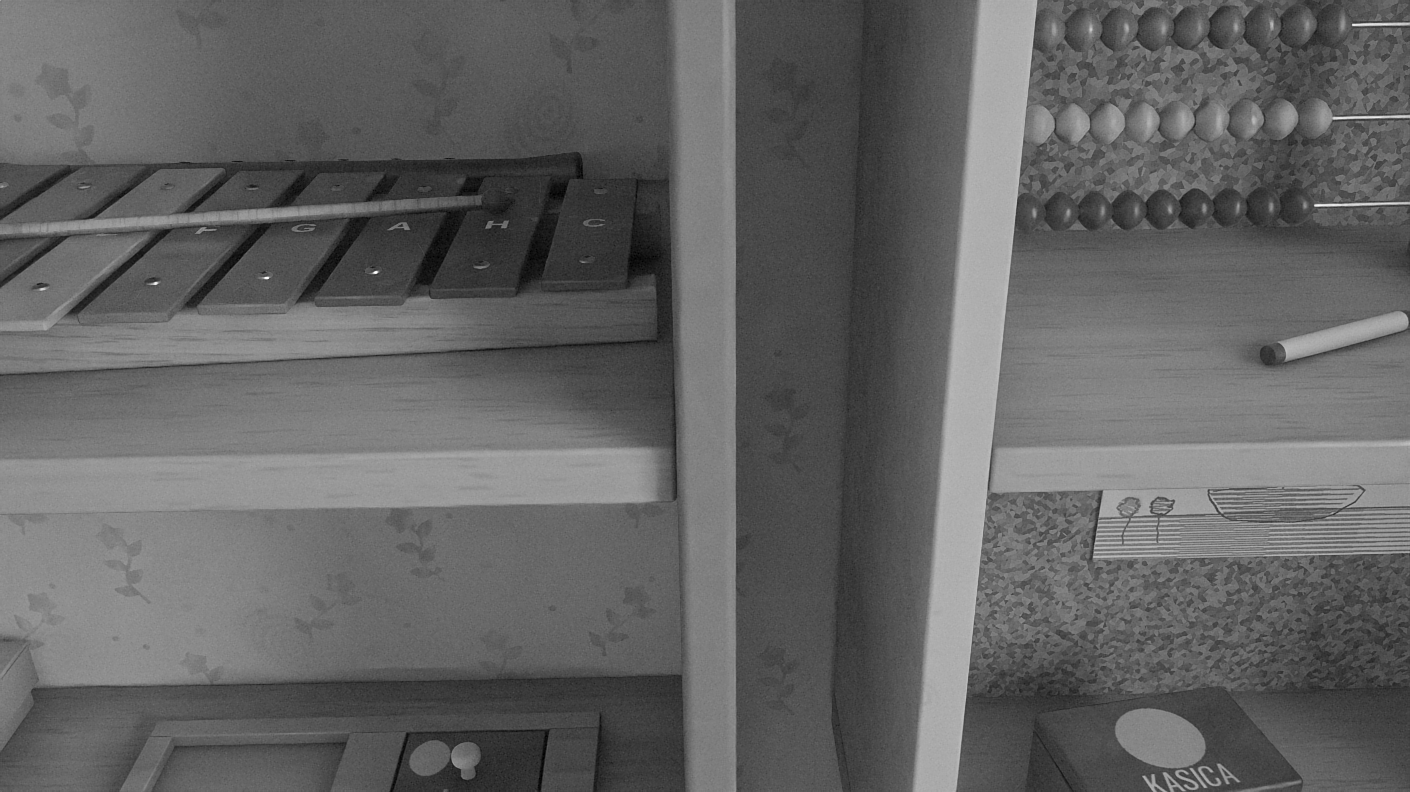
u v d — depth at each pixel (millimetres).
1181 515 697
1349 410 443
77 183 540
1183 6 576
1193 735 636
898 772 520
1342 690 756
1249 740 632
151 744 706
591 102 621
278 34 603
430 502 385
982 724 733
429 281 508
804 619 763
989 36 360
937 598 447
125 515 721
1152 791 601
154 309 407
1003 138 373
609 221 484
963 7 372
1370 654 746
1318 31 491
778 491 722
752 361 685
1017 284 557
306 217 477
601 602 755
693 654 400
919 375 456
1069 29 485
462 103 620
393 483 382
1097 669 747
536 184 529
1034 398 455
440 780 679
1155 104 596
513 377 425
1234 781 606
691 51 316
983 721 735
